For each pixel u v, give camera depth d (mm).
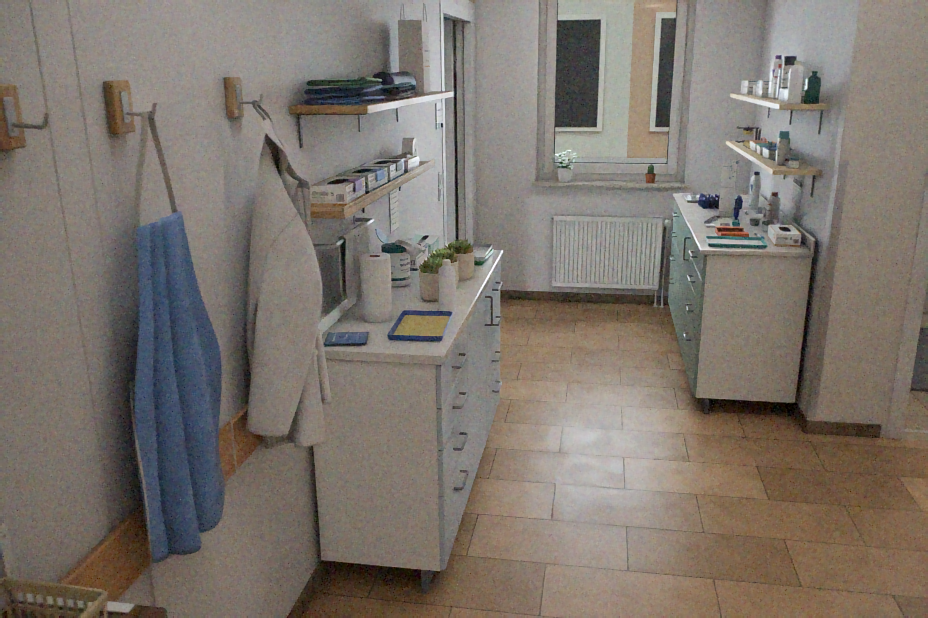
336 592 2819
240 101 2047
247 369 2220
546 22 5836
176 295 1695
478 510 3329
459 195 5946
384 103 2570
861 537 3111
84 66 1476
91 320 1526
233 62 2063
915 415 4179
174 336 1711
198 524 1849
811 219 4044
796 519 3239
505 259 6270
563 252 6074
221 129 2013
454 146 5821
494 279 3756
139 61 1649
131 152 1634
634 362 4965
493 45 5821
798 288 3955
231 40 2047
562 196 6053
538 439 3956
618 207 6005
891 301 3743
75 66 1451
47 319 1404
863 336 3811
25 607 1254
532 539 3121
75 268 1473
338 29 2855
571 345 5278
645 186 5888
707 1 5498
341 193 2570
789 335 4029
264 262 2075
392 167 3126
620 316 5876
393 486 2697
